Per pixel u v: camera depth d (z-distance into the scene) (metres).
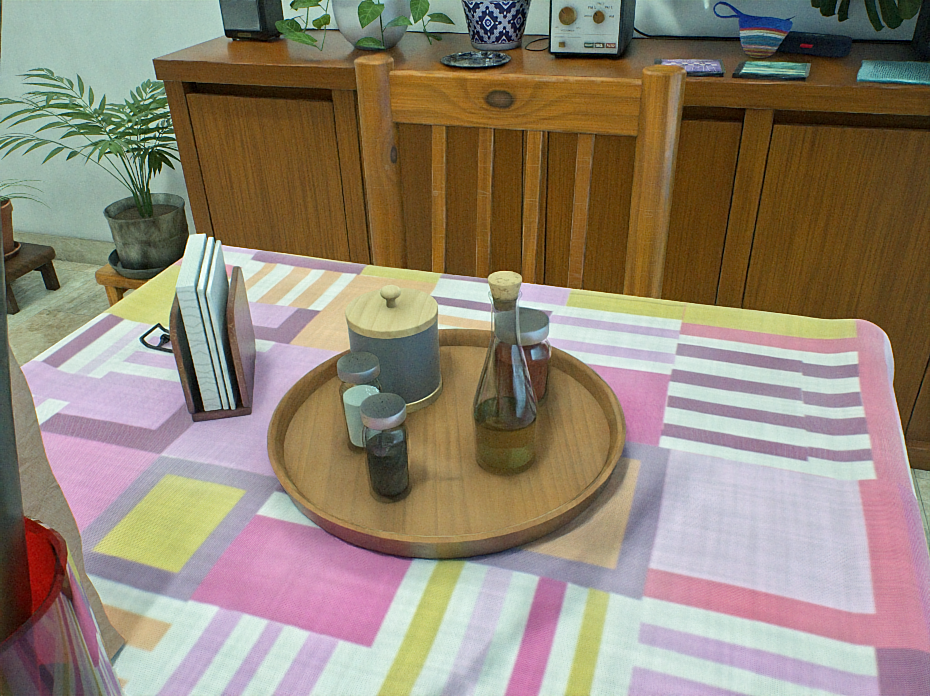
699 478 0.767
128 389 0.929
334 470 0.772
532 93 1.150
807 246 1.778
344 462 0.782
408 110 1.219
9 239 2.760
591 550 0.691
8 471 0.298
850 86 1.583
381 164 1.262
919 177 1.641
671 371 0.929
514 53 1.956
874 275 1.766
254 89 2.055
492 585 0.660
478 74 1.167
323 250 2.173
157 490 0.775
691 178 1.779
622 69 1.771
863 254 1.751
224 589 0.665
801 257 1.794
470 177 1.936
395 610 0.641
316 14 2.351
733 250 1.830
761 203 1.761
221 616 0.641
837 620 0.621
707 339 0.988
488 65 1.809
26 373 0.950
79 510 0.754
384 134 1.239
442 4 2.228
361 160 2.002
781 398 0.876
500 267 2.035
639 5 2.080
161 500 0.762
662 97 1.083
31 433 0.508
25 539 0.316
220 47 2.130
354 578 0.671
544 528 0.690
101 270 2.562
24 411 0.500
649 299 1.067
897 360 1.847
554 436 0.808
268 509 0.747
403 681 0.585
